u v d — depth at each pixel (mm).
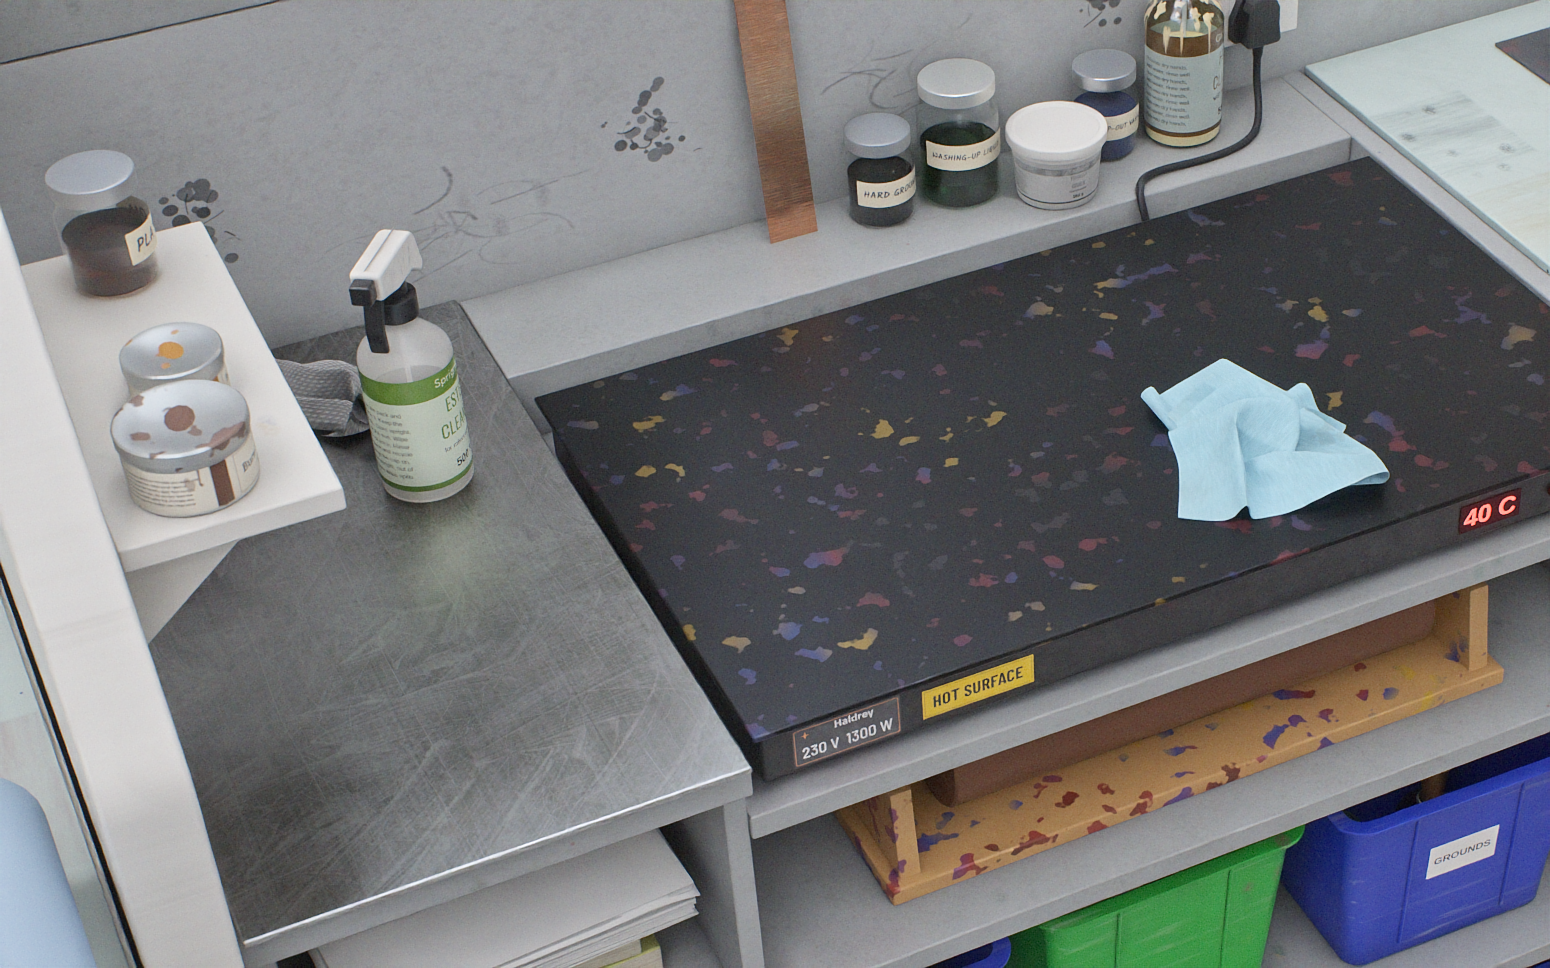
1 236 1699
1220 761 2291
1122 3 2547
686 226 2471
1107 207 2502
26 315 1699
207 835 1735
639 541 2135
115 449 1731
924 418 2249
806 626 2050
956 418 2248
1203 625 2117
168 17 2156
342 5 2211
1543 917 2567
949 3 2463
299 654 2042
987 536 2127
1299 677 2286
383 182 2314
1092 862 2227
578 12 2306
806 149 2482
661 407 2271
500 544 2137
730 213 2484
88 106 2166
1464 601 2339
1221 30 2518
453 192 2349
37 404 1696
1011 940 2438
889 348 2328
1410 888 2473
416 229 2353
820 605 2069
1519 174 2514
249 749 1964
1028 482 2179
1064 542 2119
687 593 2084
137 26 2149
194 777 1943
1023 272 2413
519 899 2071
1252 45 2562
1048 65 2548
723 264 2444
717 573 2102
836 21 2422
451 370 2130
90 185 1890
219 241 2279
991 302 2378
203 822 1727
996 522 2140
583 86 2347
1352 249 2426
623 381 2302
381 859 1874
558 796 1917
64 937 1707
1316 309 2355
